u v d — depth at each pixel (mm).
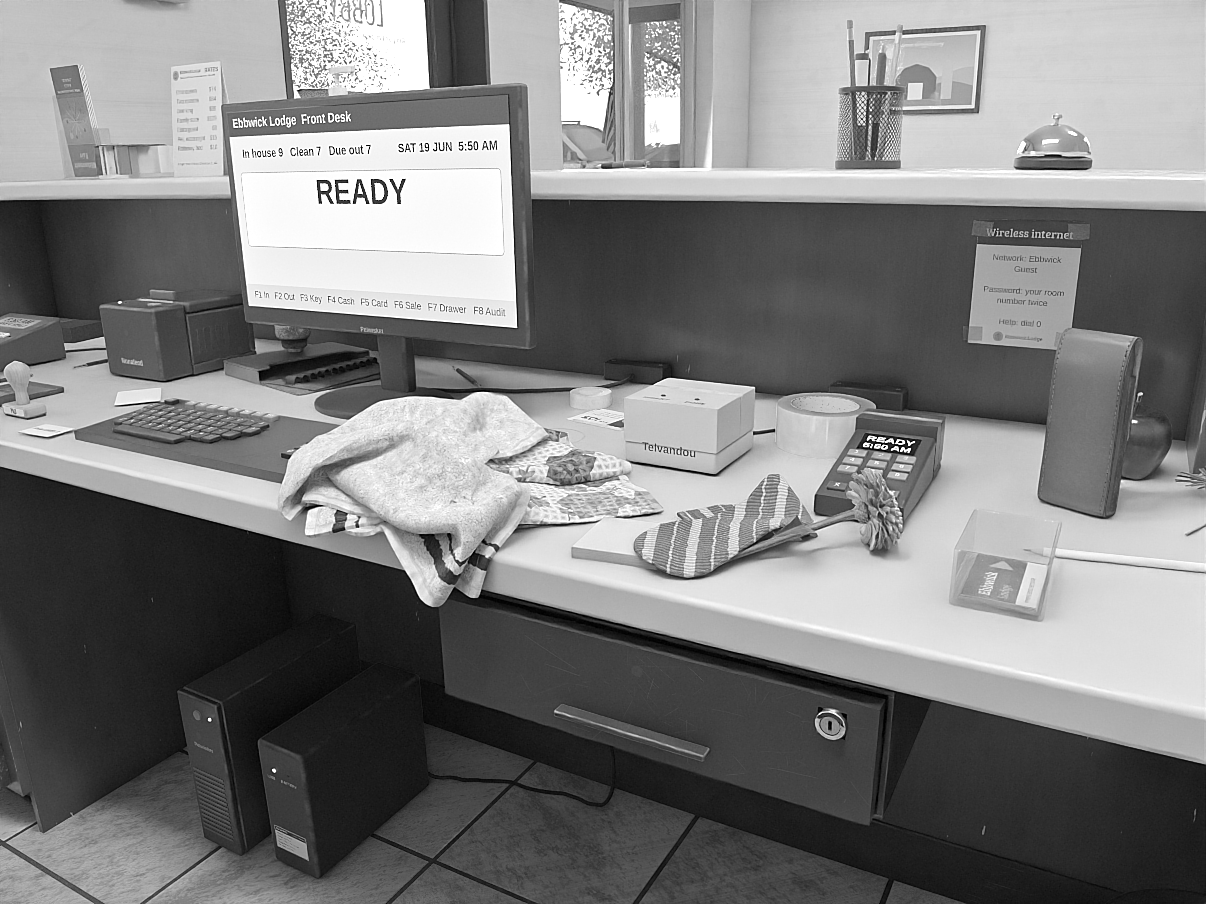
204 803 1529
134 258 1968
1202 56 4522
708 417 980
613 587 754
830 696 685
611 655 773
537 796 1675
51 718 1566
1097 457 854
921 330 1225
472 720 1828
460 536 789
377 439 903
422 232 1187
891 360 1255
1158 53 4609
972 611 694
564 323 1490
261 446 1075
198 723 1474
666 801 1643
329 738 1453
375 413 998
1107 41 4703
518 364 1554
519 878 1480
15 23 1999
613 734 795
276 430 1130
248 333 1595
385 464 893
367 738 1529
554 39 3807
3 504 1451
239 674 1527
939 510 895
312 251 1287
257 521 951
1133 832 1260
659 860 1516
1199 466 949
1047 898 1342
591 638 778
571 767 1732
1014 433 1141
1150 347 1100
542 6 3703
